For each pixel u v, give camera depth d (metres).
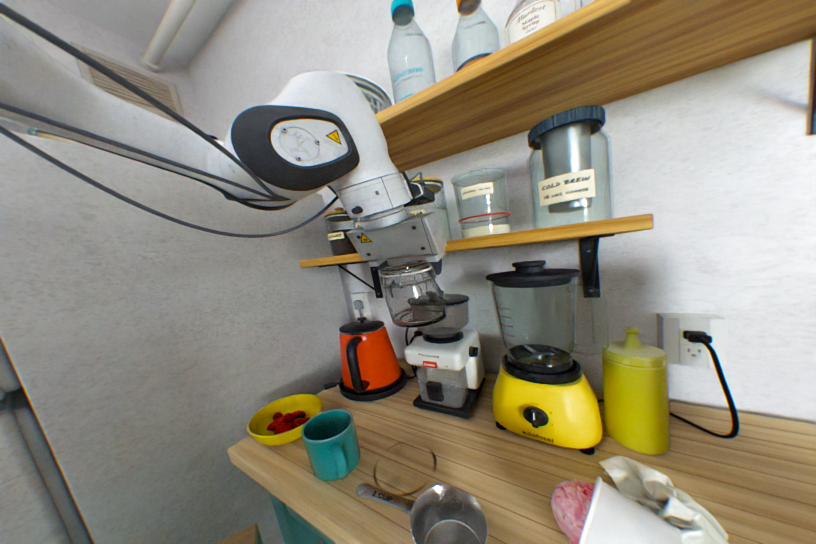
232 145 0.204
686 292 0.452
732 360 0.441
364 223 0.330
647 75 0.380
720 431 0.399
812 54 0.337
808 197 0.364
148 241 0.457
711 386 0.463
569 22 0.284
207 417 0.513
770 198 0.381
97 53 0.907
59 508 0.367
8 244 0.342
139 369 0.437
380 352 0.609
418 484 0.360
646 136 0.435
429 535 0.292
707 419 0.427
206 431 0.510
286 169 0.216
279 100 0.222
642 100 0.428
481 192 0.442
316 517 0.335
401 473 0.382
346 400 0.604
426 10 0.570
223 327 0.547
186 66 1.133
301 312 0.710
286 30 0.792
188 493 0.480
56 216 0.376
